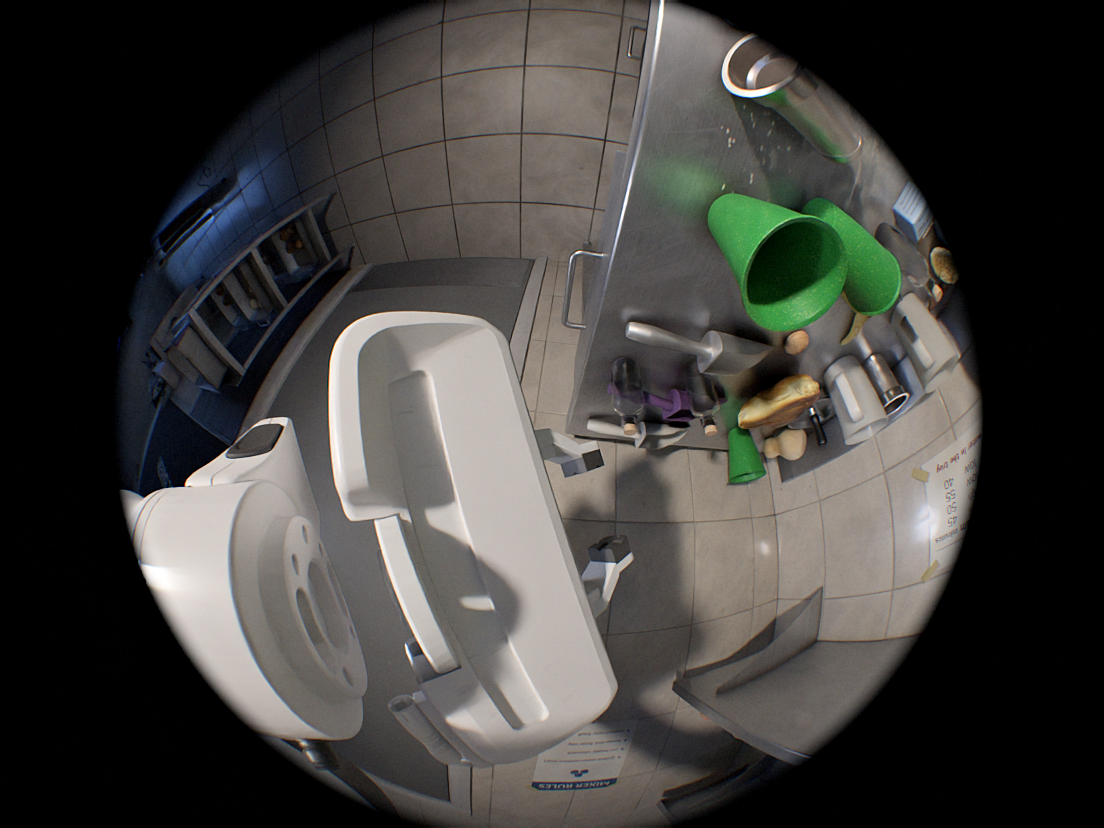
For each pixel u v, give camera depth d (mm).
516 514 82
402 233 895
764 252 130
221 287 395
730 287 197
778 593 388
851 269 81
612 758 186
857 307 106
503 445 89
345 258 965
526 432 97
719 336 226
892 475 164
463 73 276
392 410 72
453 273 948
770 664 194
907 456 130
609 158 597
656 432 425
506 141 562
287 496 58
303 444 531
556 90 369
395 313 75
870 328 148
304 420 569
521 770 164
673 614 399
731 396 353
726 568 445
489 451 85
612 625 393
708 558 461
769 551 456
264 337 546
